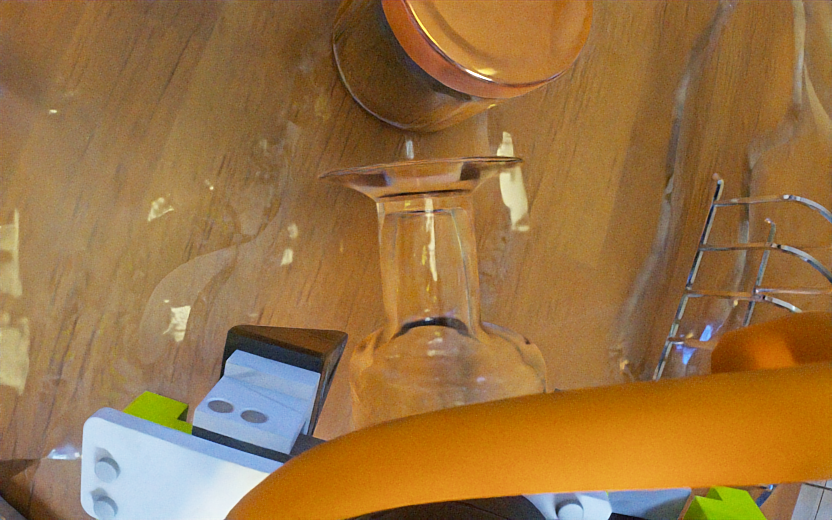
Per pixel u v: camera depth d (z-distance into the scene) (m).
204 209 0.234
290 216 0.246
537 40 0.191
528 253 0.286
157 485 0.129
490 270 0.279
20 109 0.208
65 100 0.214
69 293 0.216
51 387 0.214
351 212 0.255
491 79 0.186
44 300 0.213
